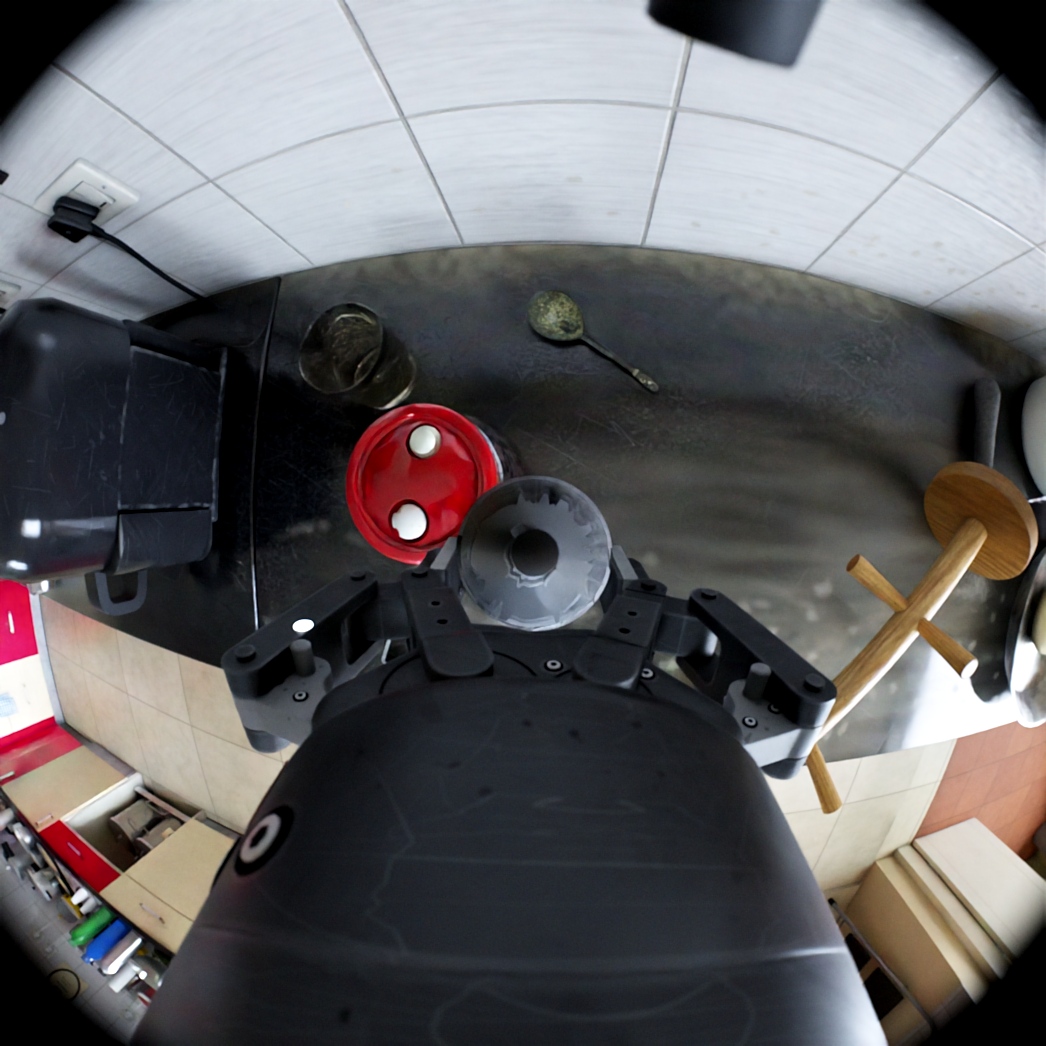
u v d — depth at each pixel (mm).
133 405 313
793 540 395
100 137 136
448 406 431
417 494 283
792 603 399
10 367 173
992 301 266
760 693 82
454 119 226
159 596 504
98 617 537
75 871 808
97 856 960
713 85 167
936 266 265
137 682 1599
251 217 317
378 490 289
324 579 461
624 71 171
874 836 1183
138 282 380
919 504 370
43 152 113
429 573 129
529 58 167
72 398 237
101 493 284
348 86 179
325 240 387
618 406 411
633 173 279
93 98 98
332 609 103
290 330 450
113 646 1614
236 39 111
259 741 78
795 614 399
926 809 1140
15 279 246
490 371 424
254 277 446
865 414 374
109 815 1346
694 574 411
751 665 90
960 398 350
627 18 127
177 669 1537
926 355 354
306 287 445
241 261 400
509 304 417
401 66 169
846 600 390
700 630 118
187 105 150
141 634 518
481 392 426
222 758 1539
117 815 1338
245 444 466
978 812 1084
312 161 254
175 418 375
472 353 425
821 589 393
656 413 406
